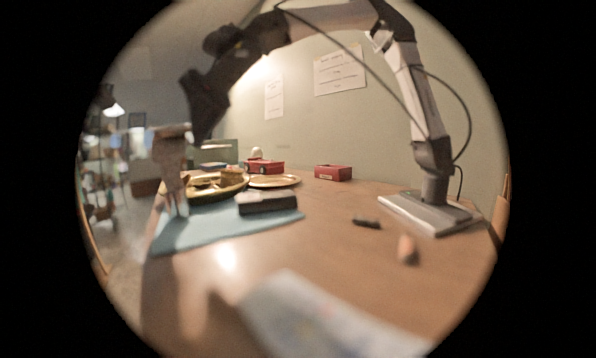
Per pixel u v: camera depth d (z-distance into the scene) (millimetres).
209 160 1227
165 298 100
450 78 298
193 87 199
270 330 74
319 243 213
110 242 1065
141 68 1496
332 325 77
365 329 69
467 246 141
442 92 336
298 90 825
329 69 649
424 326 69
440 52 287
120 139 3696
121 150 4032
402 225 240
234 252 191
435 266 130
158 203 357
